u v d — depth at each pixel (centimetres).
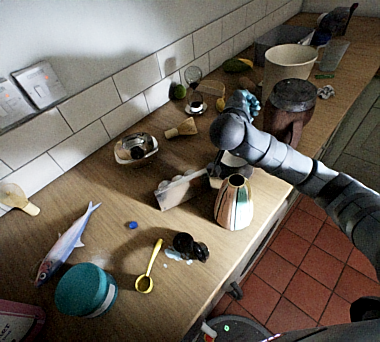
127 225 54.8
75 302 37.0
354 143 115.3
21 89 51.8
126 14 61.3
